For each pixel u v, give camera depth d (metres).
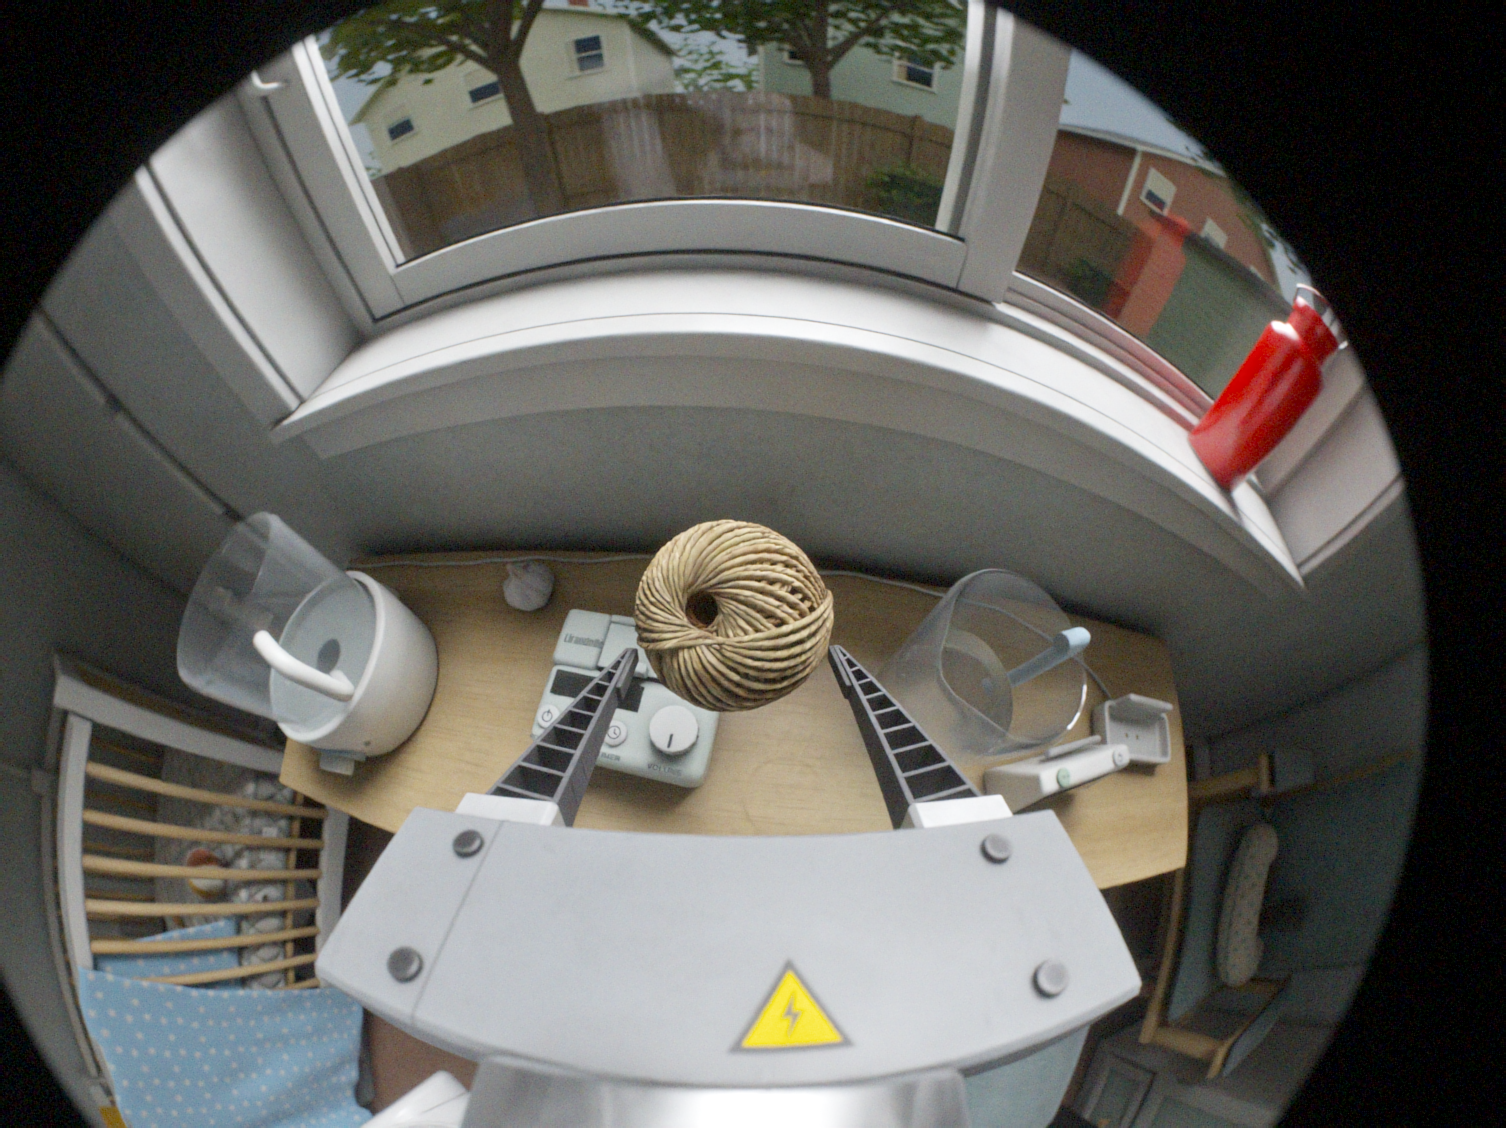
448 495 0.367
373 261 0.174
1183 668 0.413
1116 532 0.246
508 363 0.198
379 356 0.222
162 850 0.490
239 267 0.082
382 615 0.299
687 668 0.153
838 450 0.274
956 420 0.207
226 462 0.264
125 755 0.463
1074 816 0.291
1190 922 0.356
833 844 0.065
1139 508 0.199
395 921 0.052
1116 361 0.173
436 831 0.071
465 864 0.065
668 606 0.155
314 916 0.877
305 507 0.371
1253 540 0.124
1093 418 0.152
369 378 0.207
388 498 0.368
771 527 0.377
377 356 0.223
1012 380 0.160
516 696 0.372
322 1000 0.565
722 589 0.144
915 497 0.300
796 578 0.142
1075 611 0.383
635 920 0.056
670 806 0.333
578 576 0.409
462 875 0.062
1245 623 0.239
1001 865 0.054
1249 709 0.457
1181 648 0.365
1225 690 0.423
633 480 0.338
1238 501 0.134
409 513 0.395
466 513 0.396
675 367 0.216
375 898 0.056
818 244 0.184
